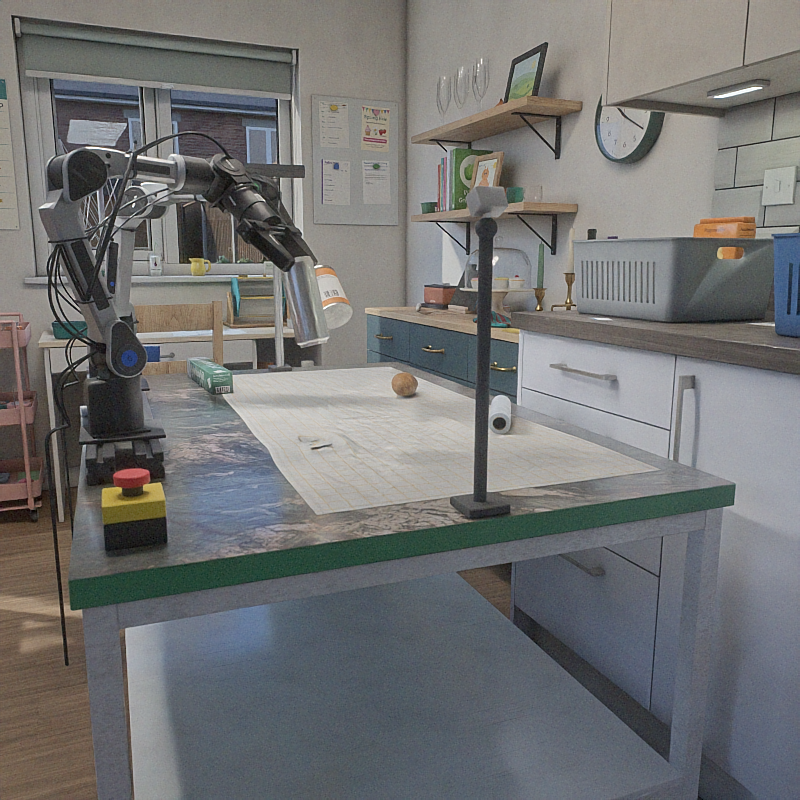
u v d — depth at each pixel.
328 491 1.038
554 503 0.992
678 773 1.171
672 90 1.691
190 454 1.234
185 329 2.652
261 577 0.831
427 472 1.131
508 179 2.877
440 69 3.325
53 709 1.710
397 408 1.609
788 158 1.744
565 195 2.553
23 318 3.167
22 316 3.092
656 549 1.404
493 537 0.939
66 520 2.933
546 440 1.331
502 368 2.154
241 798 1.115
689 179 2.037
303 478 1.099
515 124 2.700
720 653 1.276
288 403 1.660
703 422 1.273
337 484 1.070
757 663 1.205
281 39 3.393
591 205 2.429
